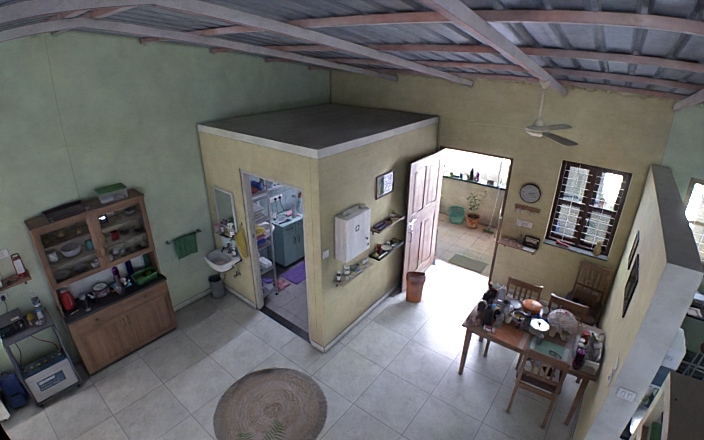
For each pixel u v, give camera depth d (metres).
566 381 3.891
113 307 3.838
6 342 2.968
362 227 4.038
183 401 3.625
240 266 5.004
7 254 3.168
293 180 3.732
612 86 3.460
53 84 3.201
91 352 3.723
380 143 4.222
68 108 3.372
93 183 3.752
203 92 4.556
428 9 1.870
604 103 3.978
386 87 5.730
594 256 4.526
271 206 5.985
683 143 3.577
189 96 4.418
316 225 3.723
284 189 6.128
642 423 1.213
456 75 4.455
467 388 3.866
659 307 1.990
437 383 3.939
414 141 4.889
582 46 2.057
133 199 3.855
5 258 3.163
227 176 4.502
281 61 4.998
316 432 3.376
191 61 4.317
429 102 5.359
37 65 3.037
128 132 3.933
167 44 4.024
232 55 4.747
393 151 4.507
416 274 5.219
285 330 4.703
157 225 4.490
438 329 4.750
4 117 2.912
